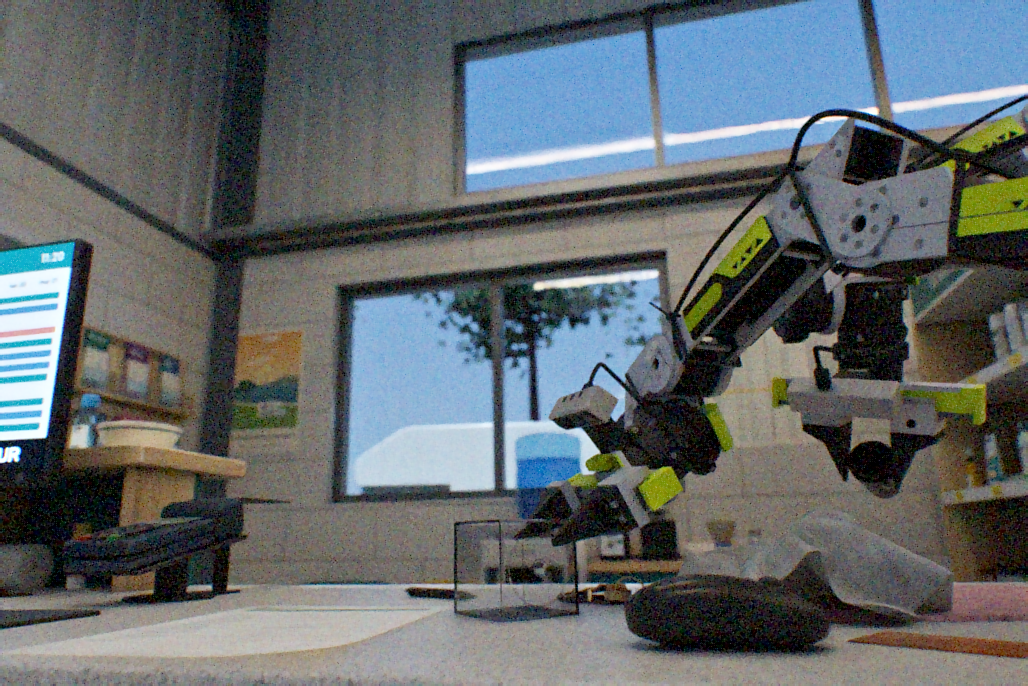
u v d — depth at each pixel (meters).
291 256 3.517
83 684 0.362
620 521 0.556
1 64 2.577
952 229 0.395
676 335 0.640
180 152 3.536
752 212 2.999
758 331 0.623
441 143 3.536
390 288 3.416
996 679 0.292
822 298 0.641
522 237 3.233
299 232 3.456
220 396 3.415
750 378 2.833
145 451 0.983
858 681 0.294
